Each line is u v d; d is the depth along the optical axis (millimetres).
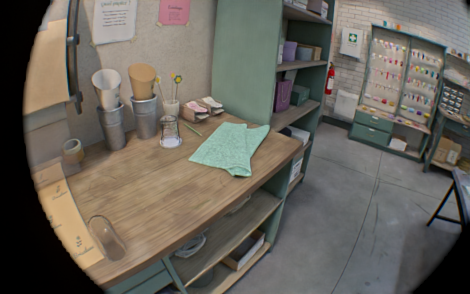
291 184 1831
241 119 1100
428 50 2231
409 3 2213
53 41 293
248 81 1065
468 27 1654
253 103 1082
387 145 2692
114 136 665
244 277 1040
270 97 1015
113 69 738
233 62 1090
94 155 624
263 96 1036
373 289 861
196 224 463
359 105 3012
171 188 570
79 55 577
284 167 994
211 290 828
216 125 1005
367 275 992
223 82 1164
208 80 1246
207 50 1166
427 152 2389
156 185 568
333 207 1714
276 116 1347
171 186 578
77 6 327
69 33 462
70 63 470
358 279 976
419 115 2553
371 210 1647
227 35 1069
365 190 1933
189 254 634
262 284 996
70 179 466
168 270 432
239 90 1113
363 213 1619
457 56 1818
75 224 325
